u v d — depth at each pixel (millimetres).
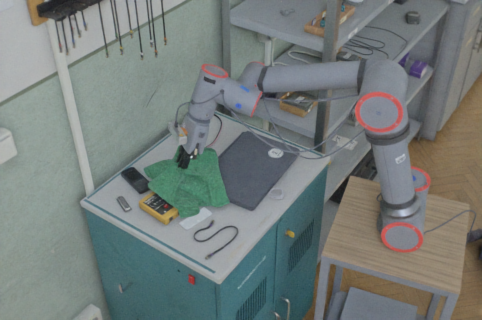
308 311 2563
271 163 1874
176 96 2062
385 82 1423
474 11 3073
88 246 1945
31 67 1482
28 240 1696
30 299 1796
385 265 1765
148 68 1876
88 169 1780
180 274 1652
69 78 1581
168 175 1744
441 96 3339
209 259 1586
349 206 1968
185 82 2078
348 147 2668
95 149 1800
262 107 2254
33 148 1586
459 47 3125
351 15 2063
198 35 2042
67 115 1649
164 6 1833
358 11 2094
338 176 2512
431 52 3233
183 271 1632
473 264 2769
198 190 1737
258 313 1897
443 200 1989
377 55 2573
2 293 1684
